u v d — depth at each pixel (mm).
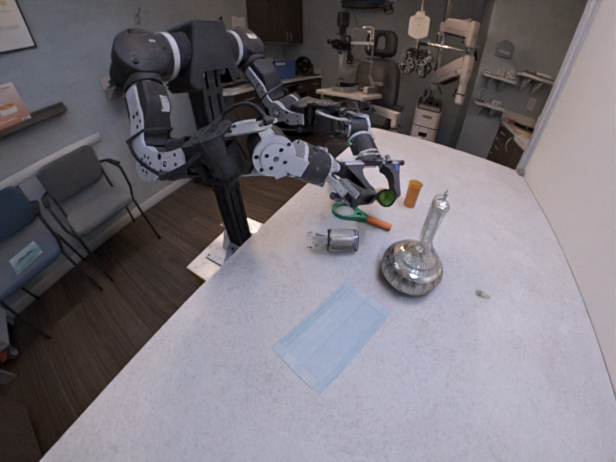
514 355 258
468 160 824
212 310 344
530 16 956
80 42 871
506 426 187
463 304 341
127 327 1035
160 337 300
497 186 665
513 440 172
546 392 204
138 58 260
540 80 1096
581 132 401
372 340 308
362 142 432
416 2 1646
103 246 1524
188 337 305
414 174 693
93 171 1262
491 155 1710
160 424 205
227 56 414
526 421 184
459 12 1511
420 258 333
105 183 1446
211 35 353
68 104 982
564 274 363
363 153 420
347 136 469
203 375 264
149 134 314
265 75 497
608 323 229
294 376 271
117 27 1017
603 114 317
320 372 273
